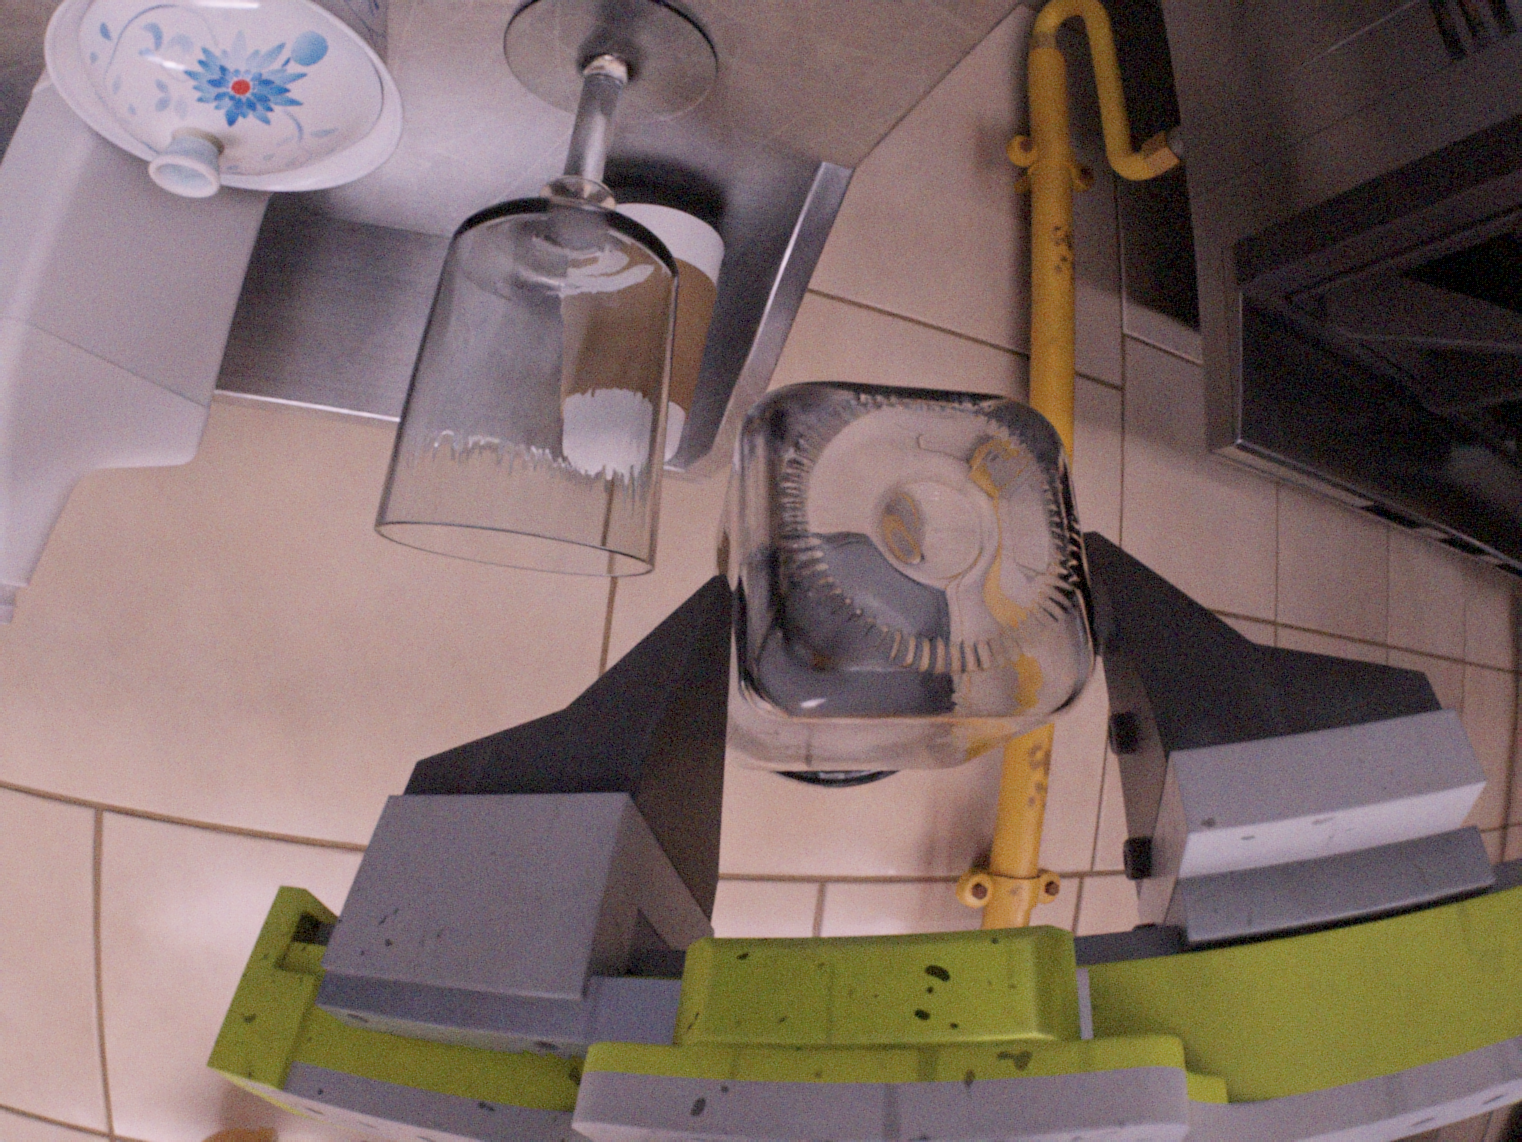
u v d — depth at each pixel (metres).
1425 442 0.417
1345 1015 0.070
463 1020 0.088
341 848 0.403
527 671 0.442
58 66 0.152
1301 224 0.321
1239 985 0.077
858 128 0.278
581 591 0.455
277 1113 0.371
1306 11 0.309
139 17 0.137
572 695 0.448
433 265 0.383
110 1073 0.341
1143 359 0.608
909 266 0.542
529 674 0.442
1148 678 0.103
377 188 0.341
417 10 0.228
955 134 0.569
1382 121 0.276
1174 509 0.604
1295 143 0.324
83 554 0.369
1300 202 0.323
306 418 0.414
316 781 0.401
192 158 0.163
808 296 0.515
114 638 0.371
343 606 0.413
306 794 0.398
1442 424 0.426
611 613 0.461
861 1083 0.064
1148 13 0.674
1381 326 0.323
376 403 0.370
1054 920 0.537
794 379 0.507
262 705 0.395
